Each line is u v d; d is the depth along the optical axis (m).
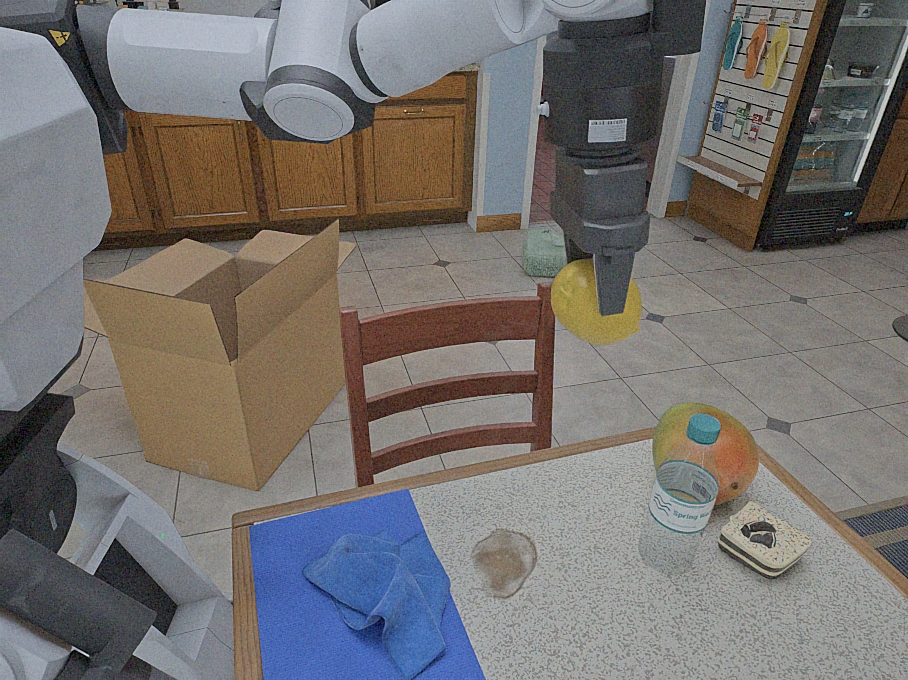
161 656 0.642
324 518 0.775
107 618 0.343
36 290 0.450
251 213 3.330
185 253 2.120
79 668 0.338
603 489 0.835
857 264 3.397
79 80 0.550
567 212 0.510
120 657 0.341
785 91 3.098
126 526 0.672
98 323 1.728
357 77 0.531
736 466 0.750
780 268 3.325
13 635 0.318
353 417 1.053
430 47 0.487
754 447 0.775
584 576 0.715
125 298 1.554
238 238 3.474
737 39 3.291
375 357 1.045
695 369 2.456
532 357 2.502
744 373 2.440
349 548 0.698
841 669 0.626
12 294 0.422
